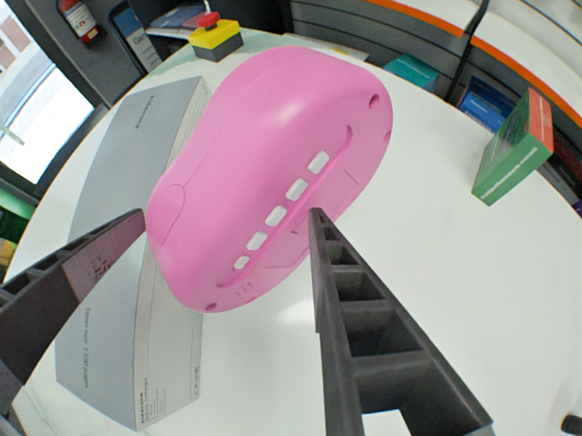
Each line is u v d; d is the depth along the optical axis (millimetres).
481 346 179
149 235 91
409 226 230
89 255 64
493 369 167
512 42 262
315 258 62
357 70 68
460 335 187
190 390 179
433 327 195
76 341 125
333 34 748
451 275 208
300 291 222
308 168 82
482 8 310
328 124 70
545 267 189
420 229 228
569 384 125
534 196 220
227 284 100
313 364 198
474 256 211
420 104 282
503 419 140
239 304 119
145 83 378
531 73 233
